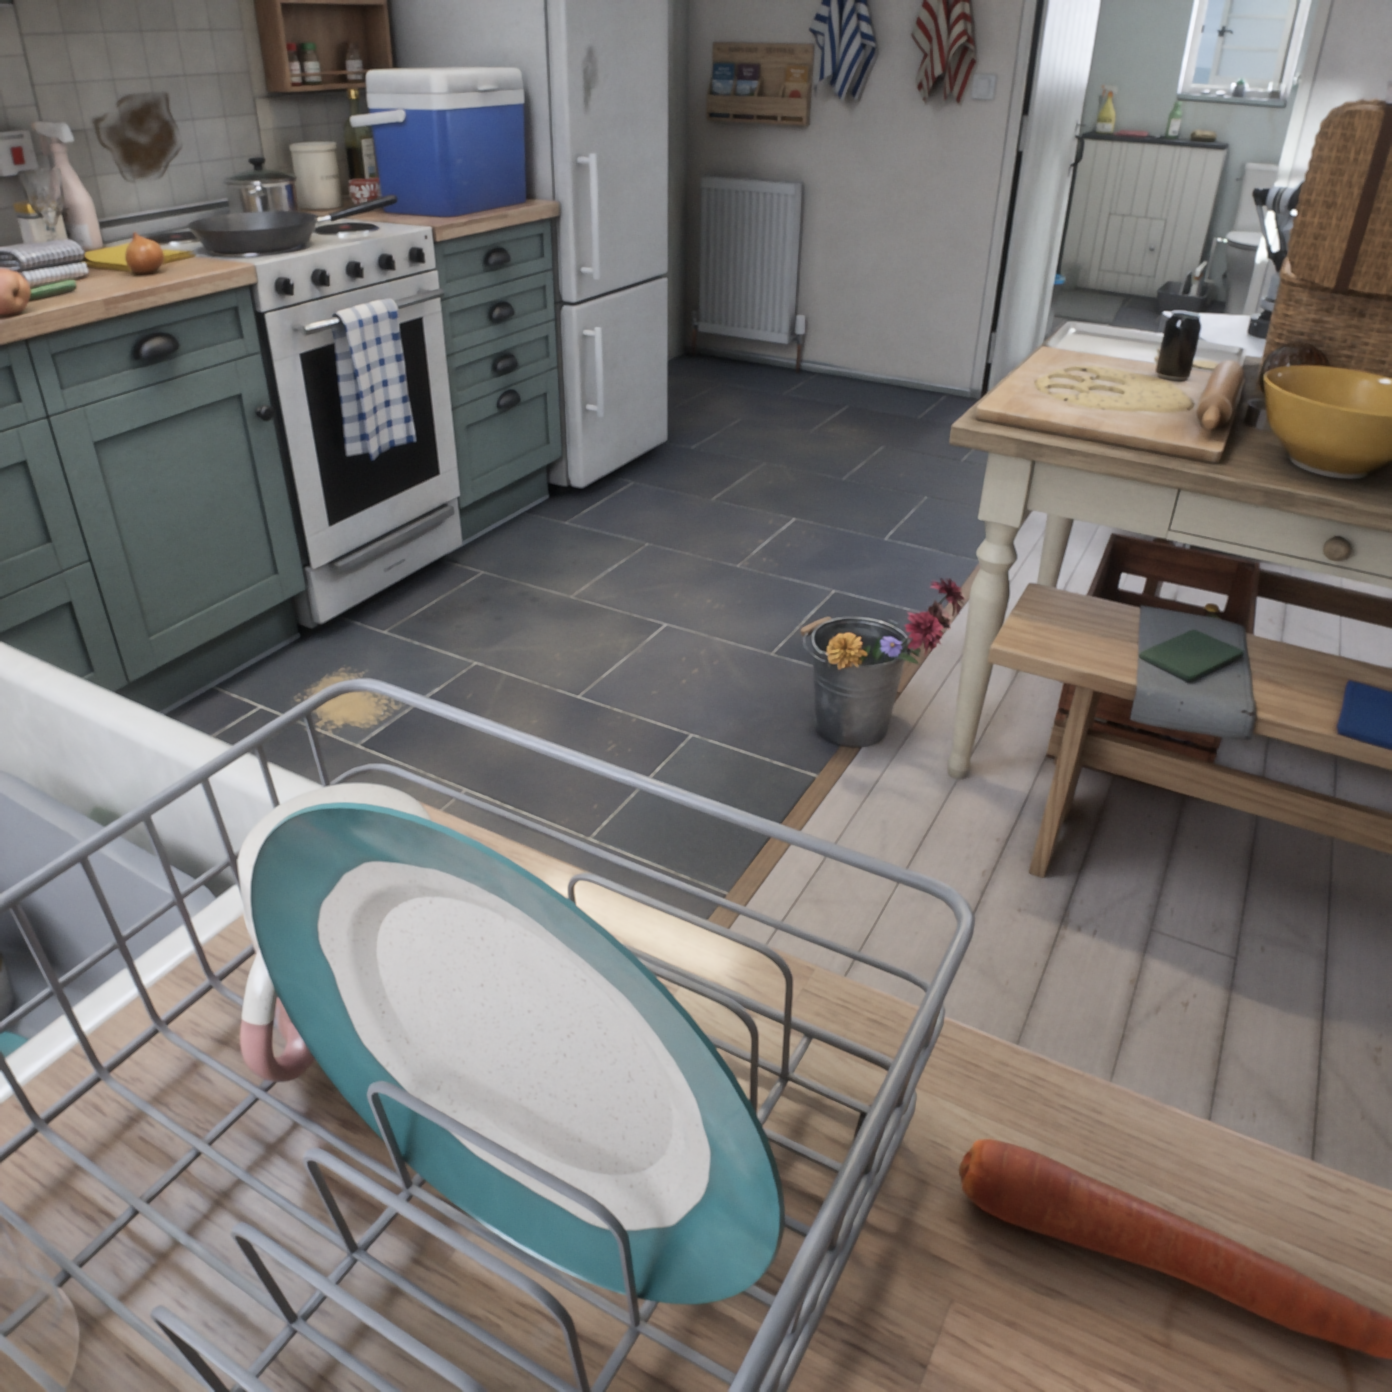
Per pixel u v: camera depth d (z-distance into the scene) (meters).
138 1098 0.419
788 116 4.200
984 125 3.905
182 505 2.147
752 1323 0.371
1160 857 1.950
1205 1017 1.625
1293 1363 0.356
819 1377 0.355
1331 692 1.610
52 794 0.812
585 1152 0.339
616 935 0.535
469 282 2.711
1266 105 5.764
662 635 2.646
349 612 2.730
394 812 0.270
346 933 0.337
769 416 4.162
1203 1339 0.364
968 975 1.701
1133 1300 0.377
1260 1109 1.479
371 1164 0.398
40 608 1.922
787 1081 0.438
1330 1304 0.356
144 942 0.697
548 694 2.406
